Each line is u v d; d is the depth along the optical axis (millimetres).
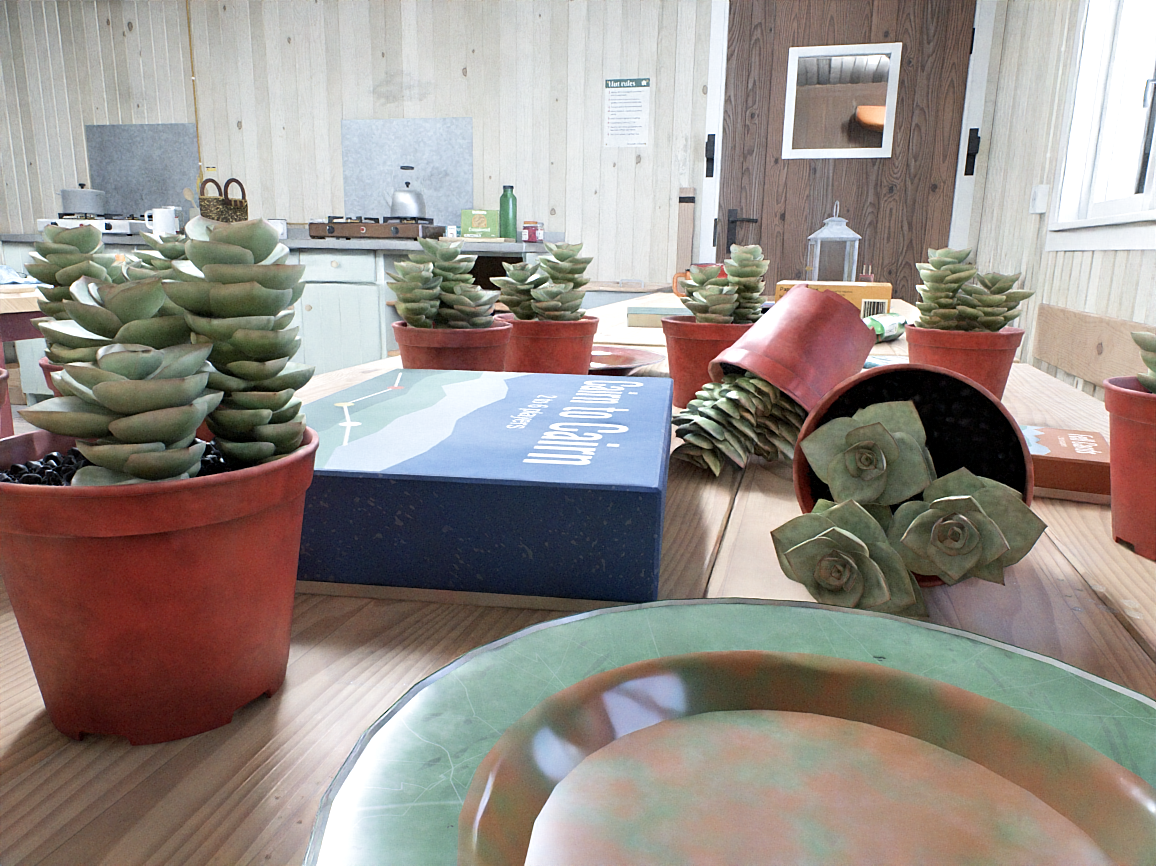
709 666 245
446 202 4259
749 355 508
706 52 3798
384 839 165
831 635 257
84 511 197
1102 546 395
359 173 4350
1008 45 3376
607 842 185
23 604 214
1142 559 379
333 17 4220
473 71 4092
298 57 4312
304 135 4392
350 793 176
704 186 3912
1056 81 2629
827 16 3642
